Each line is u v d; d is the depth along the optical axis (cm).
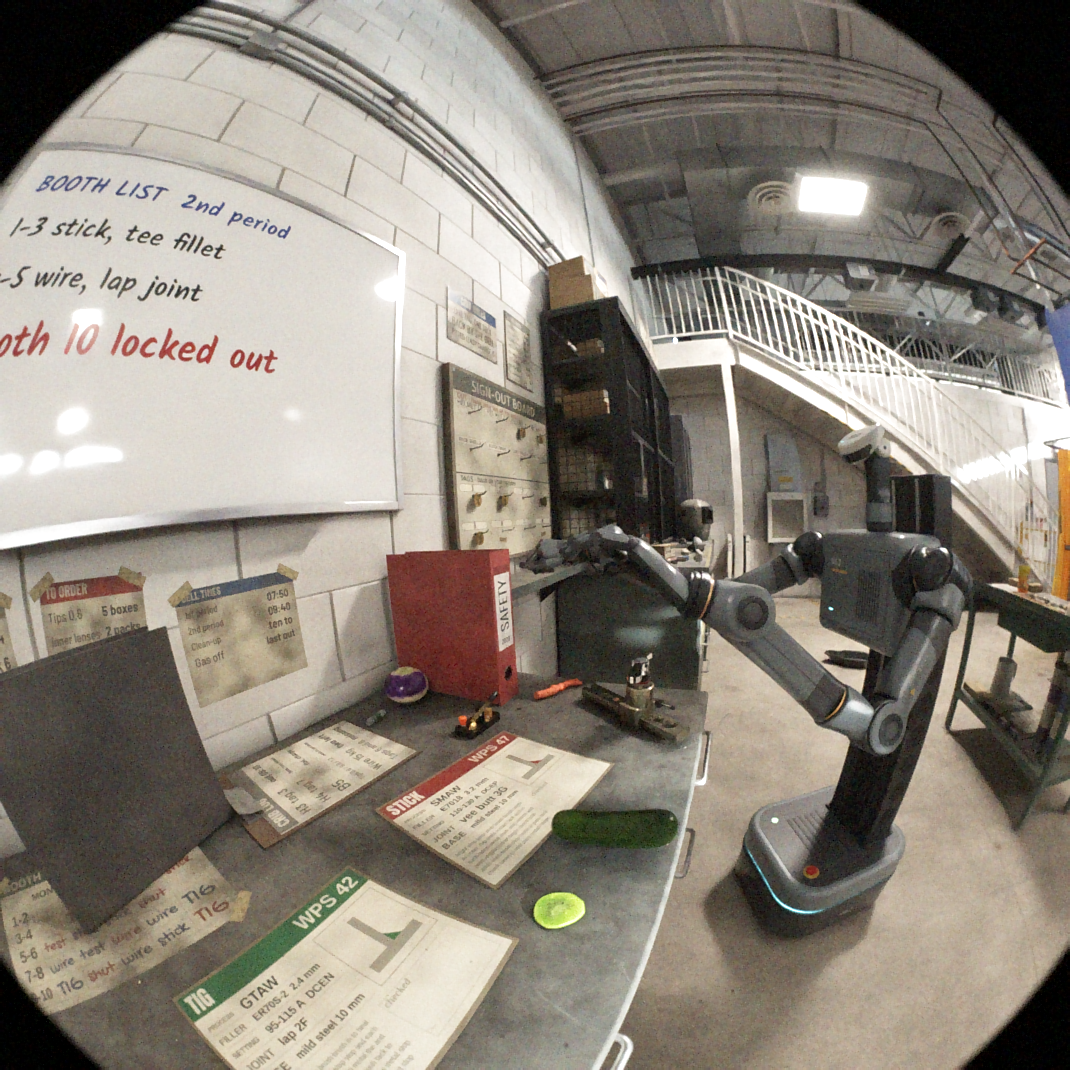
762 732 179.3
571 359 166.6
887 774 66.4
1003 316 160.5
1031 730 62.2
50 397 23.1
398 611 89.7
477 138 108.7
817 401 323.9
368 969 22.2
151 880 22.7
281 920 25.5
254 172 41.2
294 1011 15.1
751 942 67.7
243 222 44.2
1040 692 101.9
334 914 28.2
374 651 89.8
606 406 162.0
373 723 73.2
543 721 73.4
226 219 40.7
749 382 418.9
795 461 420.8
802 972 50.9
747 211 386.3
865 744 44.2
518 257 147.7
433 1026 17.1
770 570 92.4
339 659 80.8
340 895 31.0
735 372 390.2
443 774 56.4
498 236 131.5
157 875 23.9
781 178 215.3
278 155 43.7
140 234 26.5
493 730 70.7
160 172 22.2
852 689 46.8
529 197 156.0
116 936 12.3
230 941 20.4
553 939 27.4
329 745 62.9
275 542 66.3
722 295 341.0
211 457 52.0
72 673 22.1
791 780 136.1
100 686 25.6
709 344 359.3
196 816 33.8
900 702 42.6
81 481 31.2
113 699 27.1
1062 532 166.0
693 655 159.6
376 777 54.7
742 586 45.8
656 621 165.1
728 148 215.4
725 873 97.4
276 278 55.7
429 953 25.2
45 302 15.8
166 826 28.7
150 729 31.3
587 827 39.6
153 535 44.3
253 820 40.0
